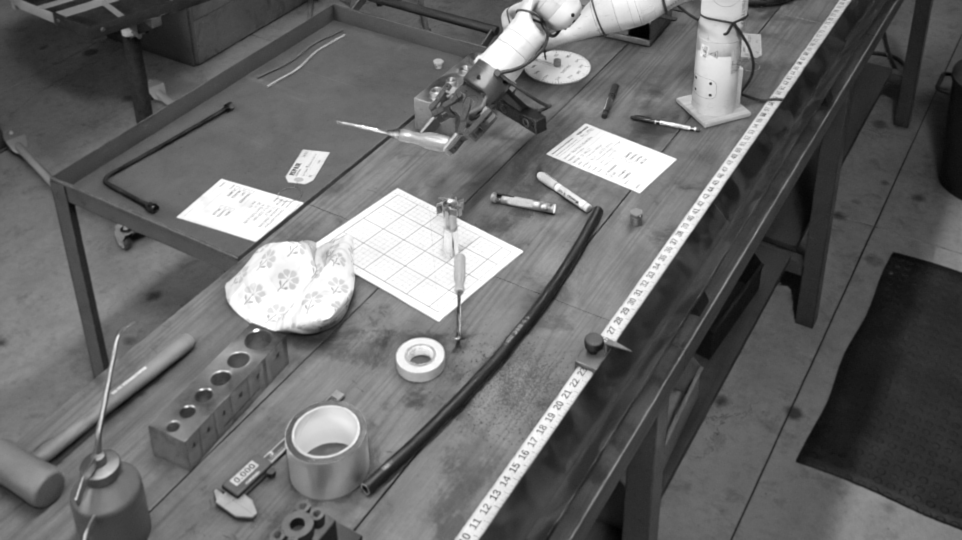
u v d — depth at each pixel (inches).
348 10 113.84
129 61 131.27
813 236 114.46
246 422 62.23
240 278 71.31
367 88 102.94
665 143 87.70
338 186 82.42
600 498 58.41
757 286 111.21
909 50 150.30
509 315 70.05
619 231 77.70
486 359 66.62
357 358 66.67
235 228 84.12
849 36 103.35
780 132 87.98
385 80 104.28
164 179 89.89
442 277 73.11
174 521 56.43
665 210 79.88
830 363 114.68
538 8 78.05
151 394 64.07
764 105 92.44
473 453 60.33
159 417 59.71
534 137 88.43
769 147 85.96
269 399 63.75
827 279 126.43
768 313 121.37
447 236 74.08
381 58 108.10
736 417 108.19
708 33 87.56
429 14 112.11
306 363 66.30
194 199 87.47
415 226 77.96
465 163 85.15
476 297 71.55
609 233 77.49
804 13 108.34
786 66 98.87
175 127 96.87
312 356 66.81
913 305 122.06
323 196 81.30
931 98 162.32
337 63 107.18
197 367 65.98
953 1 191.41
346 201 80.76
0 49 175.08
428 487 58.33
